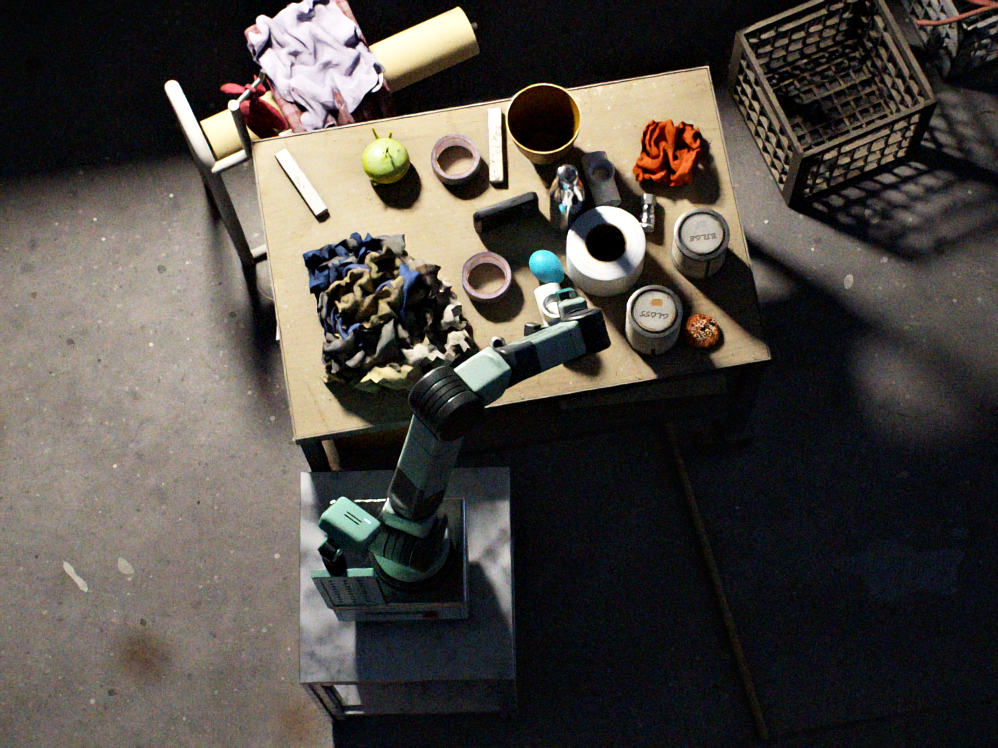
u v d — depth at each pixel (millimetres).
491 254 4435
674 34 5418
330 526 3741
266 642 5014
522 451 5128
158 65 5423
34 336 5232
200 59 5425
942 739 4922
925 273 5231
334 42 4731
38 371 5207
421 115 4562
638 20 5431
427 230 4490
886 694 4953
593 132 4543
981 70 5375
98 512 5108
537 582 5041
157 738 4958
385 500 4027
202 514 5101
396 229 4492
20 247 5296
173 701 4981
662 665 4981
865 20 5258
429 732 4950
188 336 5224
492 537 4433
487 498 4456
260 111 4562
